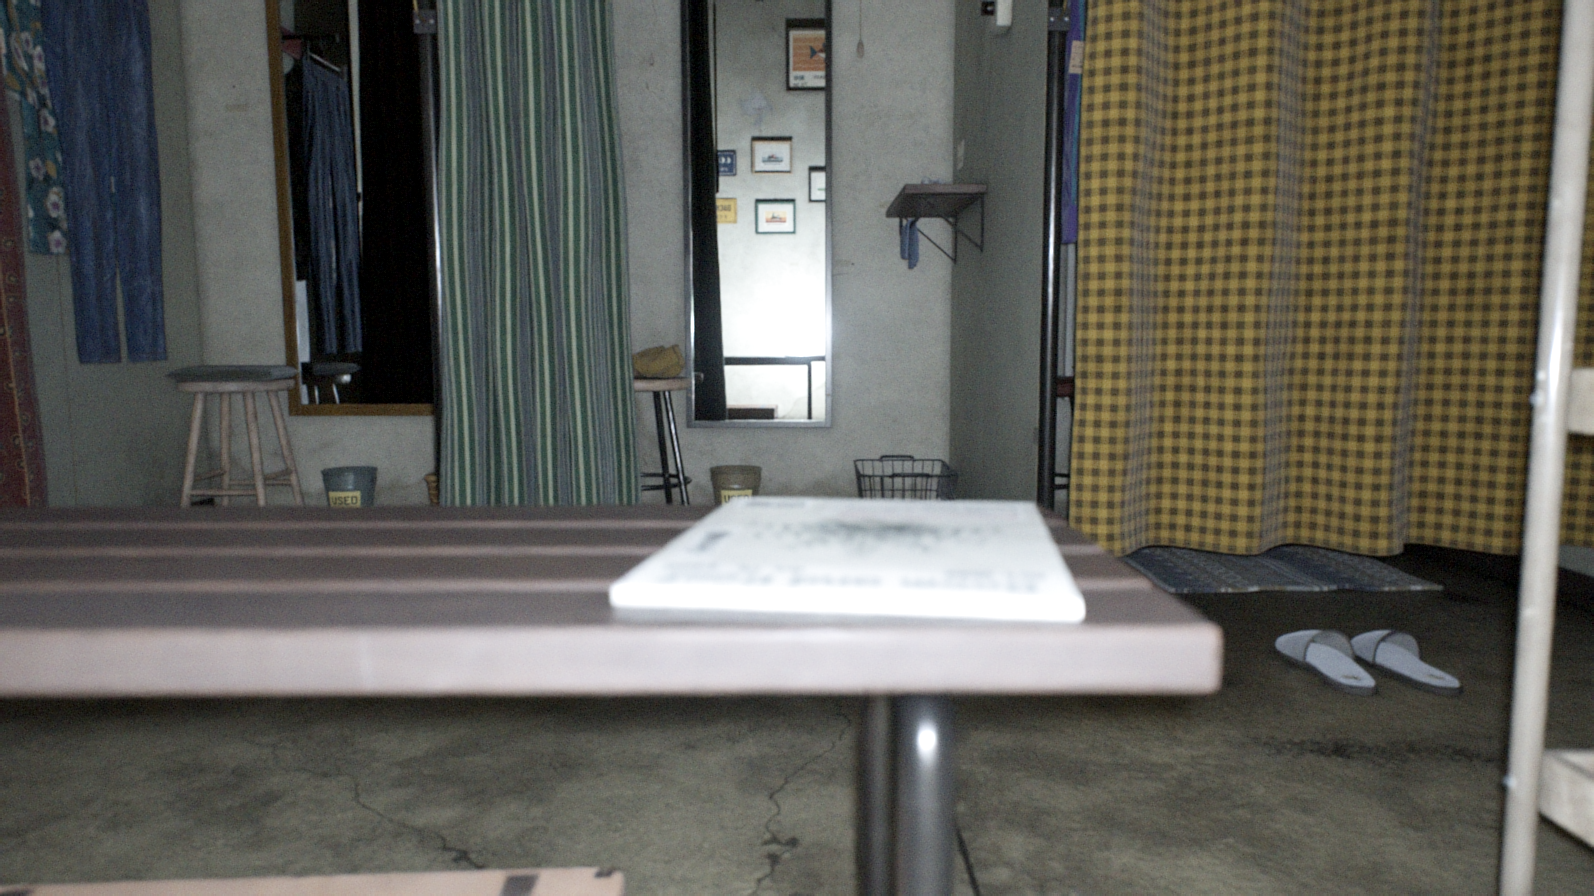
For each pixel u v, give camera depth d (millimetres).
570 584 545
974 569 538
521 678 460
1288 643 1880
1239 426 2012
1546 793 851
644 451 3317
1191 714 1615
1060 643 458
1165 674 459
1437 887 1114
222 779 1393
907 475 2779
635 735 1537
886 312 3267
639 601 501
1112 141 1943
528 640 458
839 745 1497
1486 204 2012
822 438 3311
